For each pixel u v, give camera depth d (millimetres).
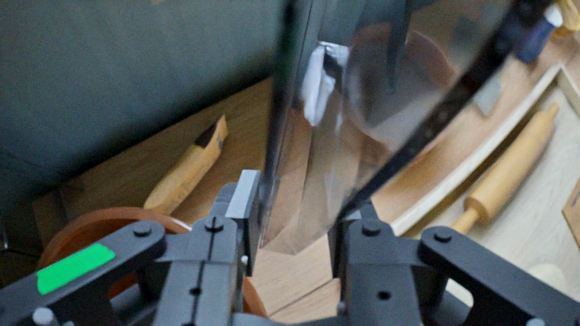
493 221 429
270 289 403
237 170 477
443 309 69
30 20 235
